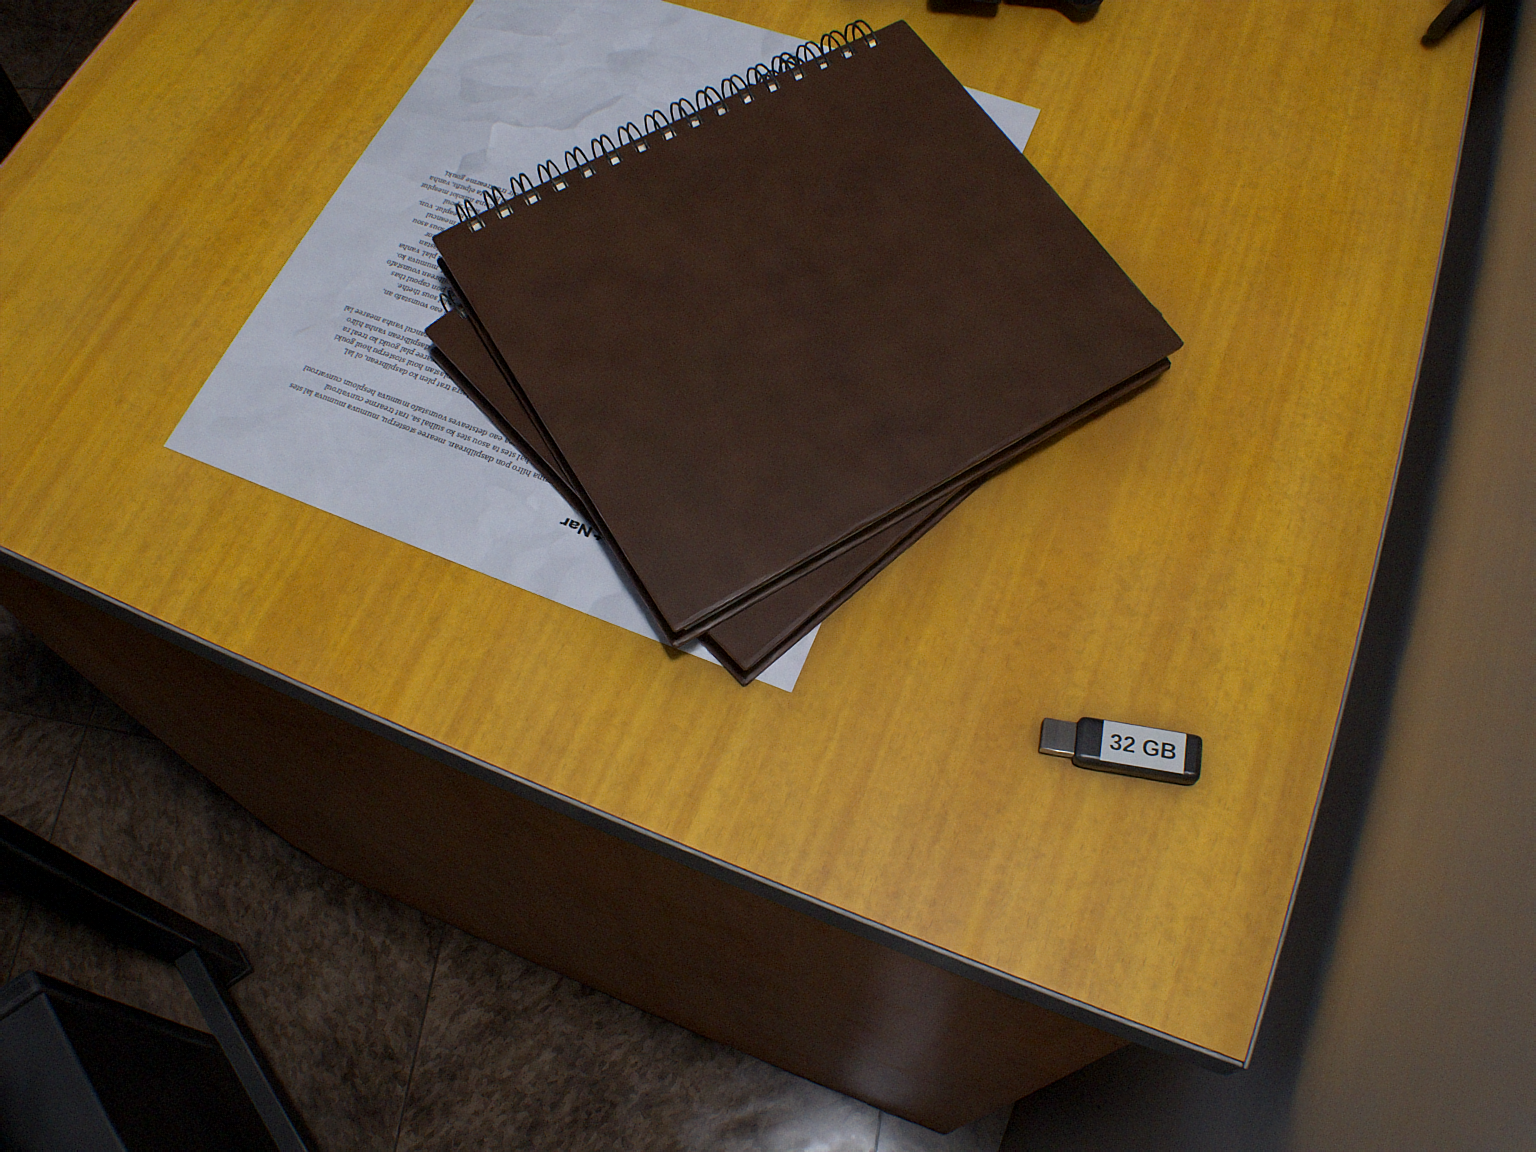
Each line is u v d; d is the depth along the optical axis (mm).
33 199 614
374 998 1175
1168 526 537
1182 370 568
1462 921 358
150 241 601
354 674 512
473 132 625
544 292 535
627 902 676
